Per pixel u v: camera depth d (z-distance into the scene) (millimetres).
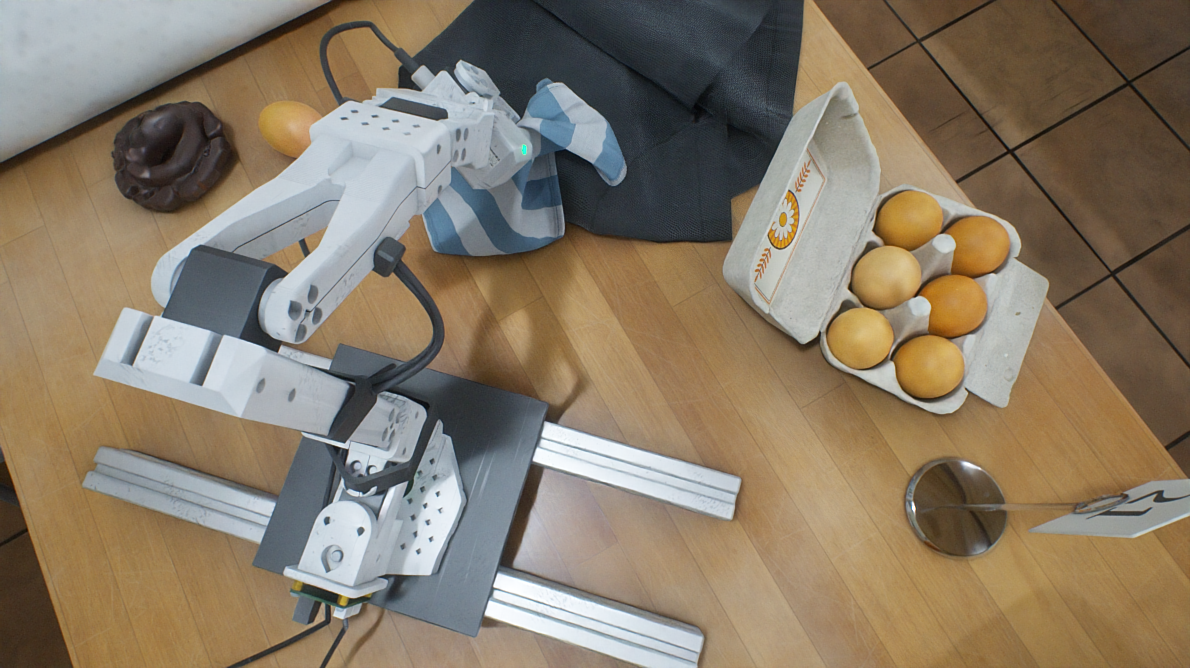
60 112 533
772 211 407
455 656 456
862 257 477
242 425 501
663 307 513
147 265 535
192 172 534
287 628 464
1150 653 443
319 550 370
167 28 525
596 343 508
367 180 275
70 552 482
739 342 504
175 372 205
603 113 526
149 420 504
